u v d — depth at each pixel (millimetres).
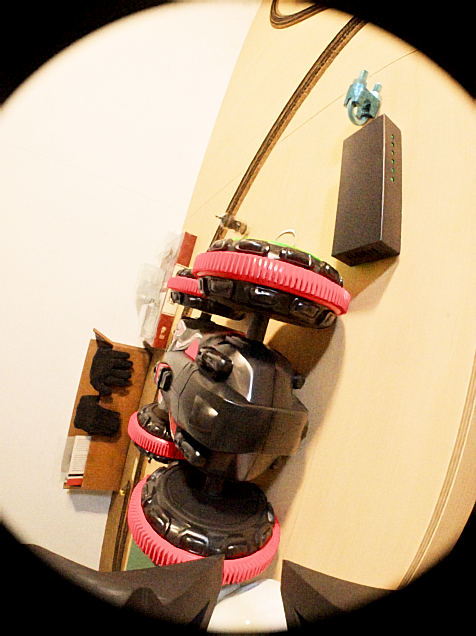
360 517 155
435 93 176
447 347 141
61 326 678
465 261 142
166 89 762
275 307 160
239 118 610
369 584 133
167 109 769
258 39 697
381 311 184
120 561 531
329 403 201
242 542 157
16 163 600
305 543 182
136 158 740
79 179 676
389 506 143
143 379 709
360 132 205
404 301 171
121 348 680
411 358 157
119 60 689
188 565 64
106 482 673
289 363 191
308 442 208
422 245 168
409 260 174
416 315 161
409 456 142
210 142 810
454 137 159
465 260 142
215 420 152
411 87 198
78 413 626
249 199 430
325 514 176
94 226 702
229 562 150
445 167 163
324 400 206
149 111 745
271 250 159
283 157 367
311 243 268
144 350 727
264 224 364
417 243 171
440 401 137
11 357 625
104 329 729
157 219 779
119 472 688
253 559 158
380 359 175
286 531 200
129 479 614
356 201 193
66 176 660
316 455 198
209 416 152
